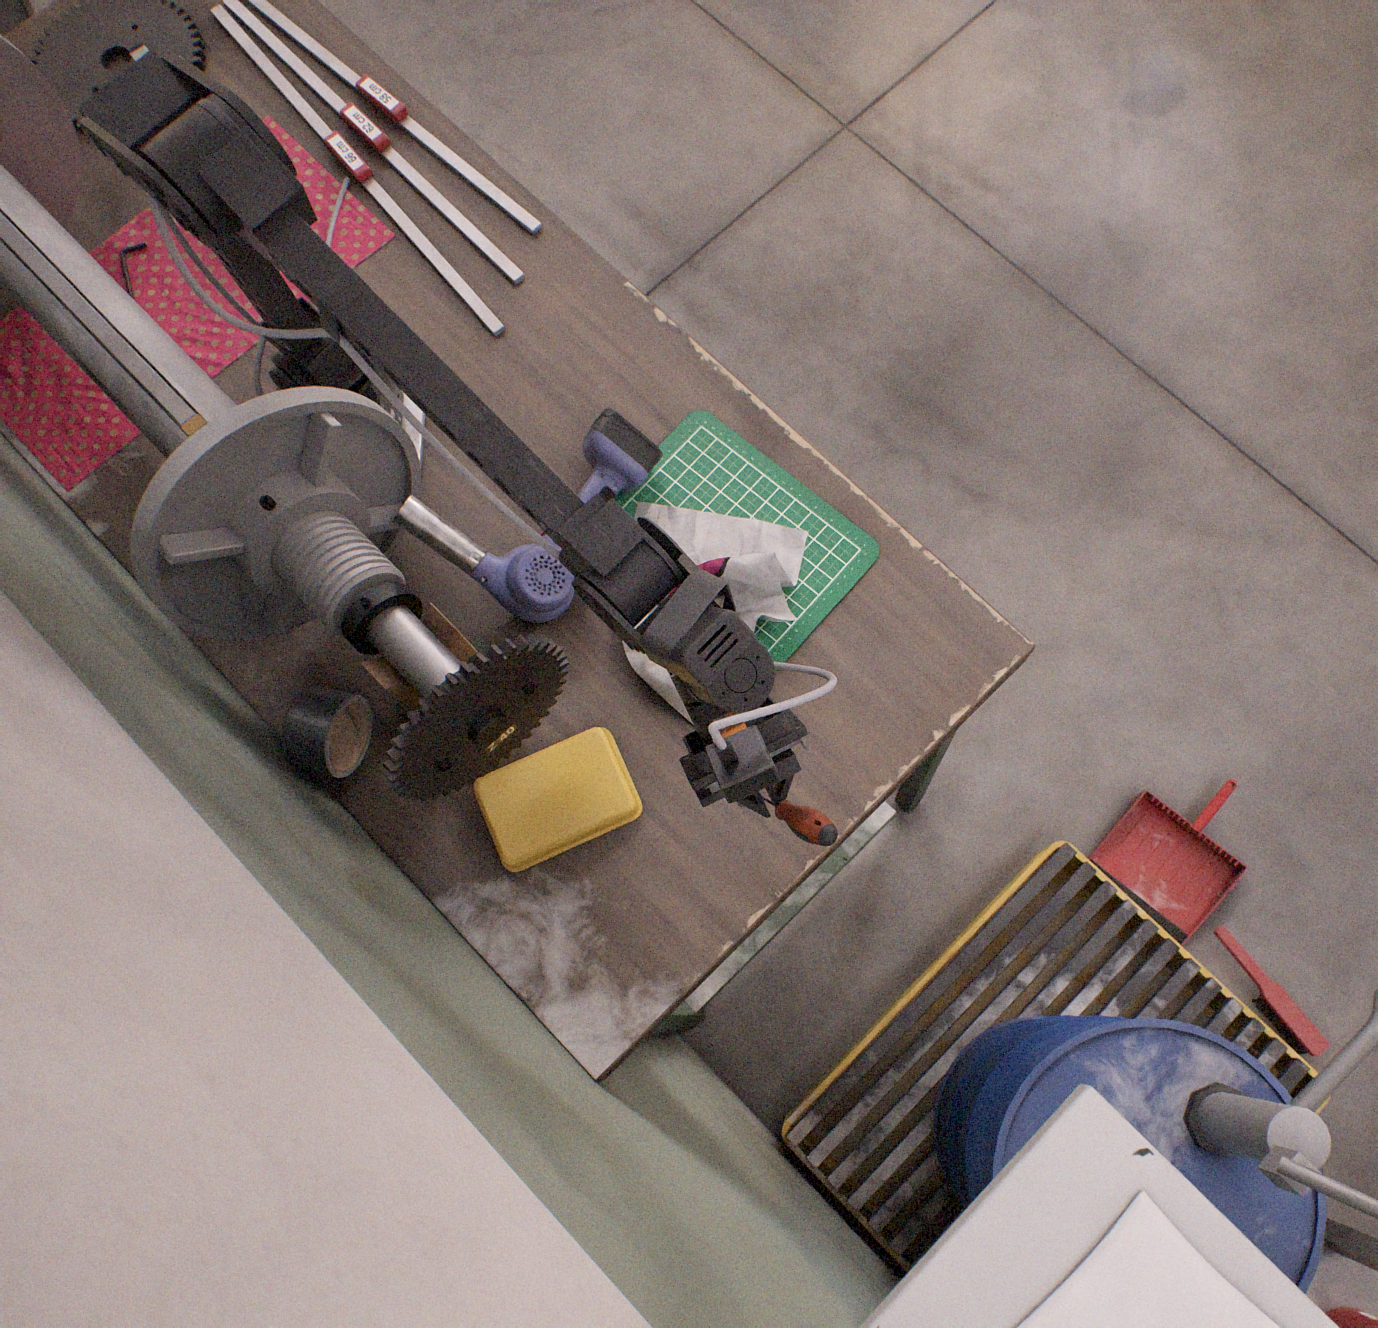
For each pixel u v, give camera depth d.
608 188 2.383
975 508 2.199
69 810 0.564
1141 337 2.289
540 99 2.439
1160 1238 0.552
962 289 2.318
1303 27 2.473
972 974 1.971
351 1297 0.416
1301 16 2.480
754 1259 1.024
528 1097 0.837
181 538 0.930
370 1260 0.450
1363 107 2.421
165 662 1.008
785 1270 1.098
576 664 1.177
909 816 2.052
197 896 0.613
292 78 1.360
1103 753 2.079
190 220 0.688
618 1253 0.716
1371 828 2.042
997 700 2.105
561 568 1.124
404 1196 0.524
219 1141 0.428
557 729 1.160
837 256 2.339
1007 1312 0.548
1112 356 2.279
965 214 2.362
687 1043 1.957
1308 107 2.422
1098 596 2.154
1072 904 2.000
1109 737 2.086
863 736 1.157
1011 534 2.186
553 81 2.450
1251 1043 1.797
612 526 0.749
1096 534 2.185
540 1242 0.619
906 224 2.357
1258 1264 0.552
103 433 1.244
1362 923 2.001
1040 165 2.390
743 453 1.232
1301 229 2.349
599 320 1.277
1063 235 2.348
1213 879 2.015
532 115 2.429
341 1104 0.549
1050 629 2.138
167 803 0.698
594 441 1.145
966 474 2.217
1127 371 2.270
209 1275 0.358
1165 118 2.417
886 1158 1.758
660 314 1.278
